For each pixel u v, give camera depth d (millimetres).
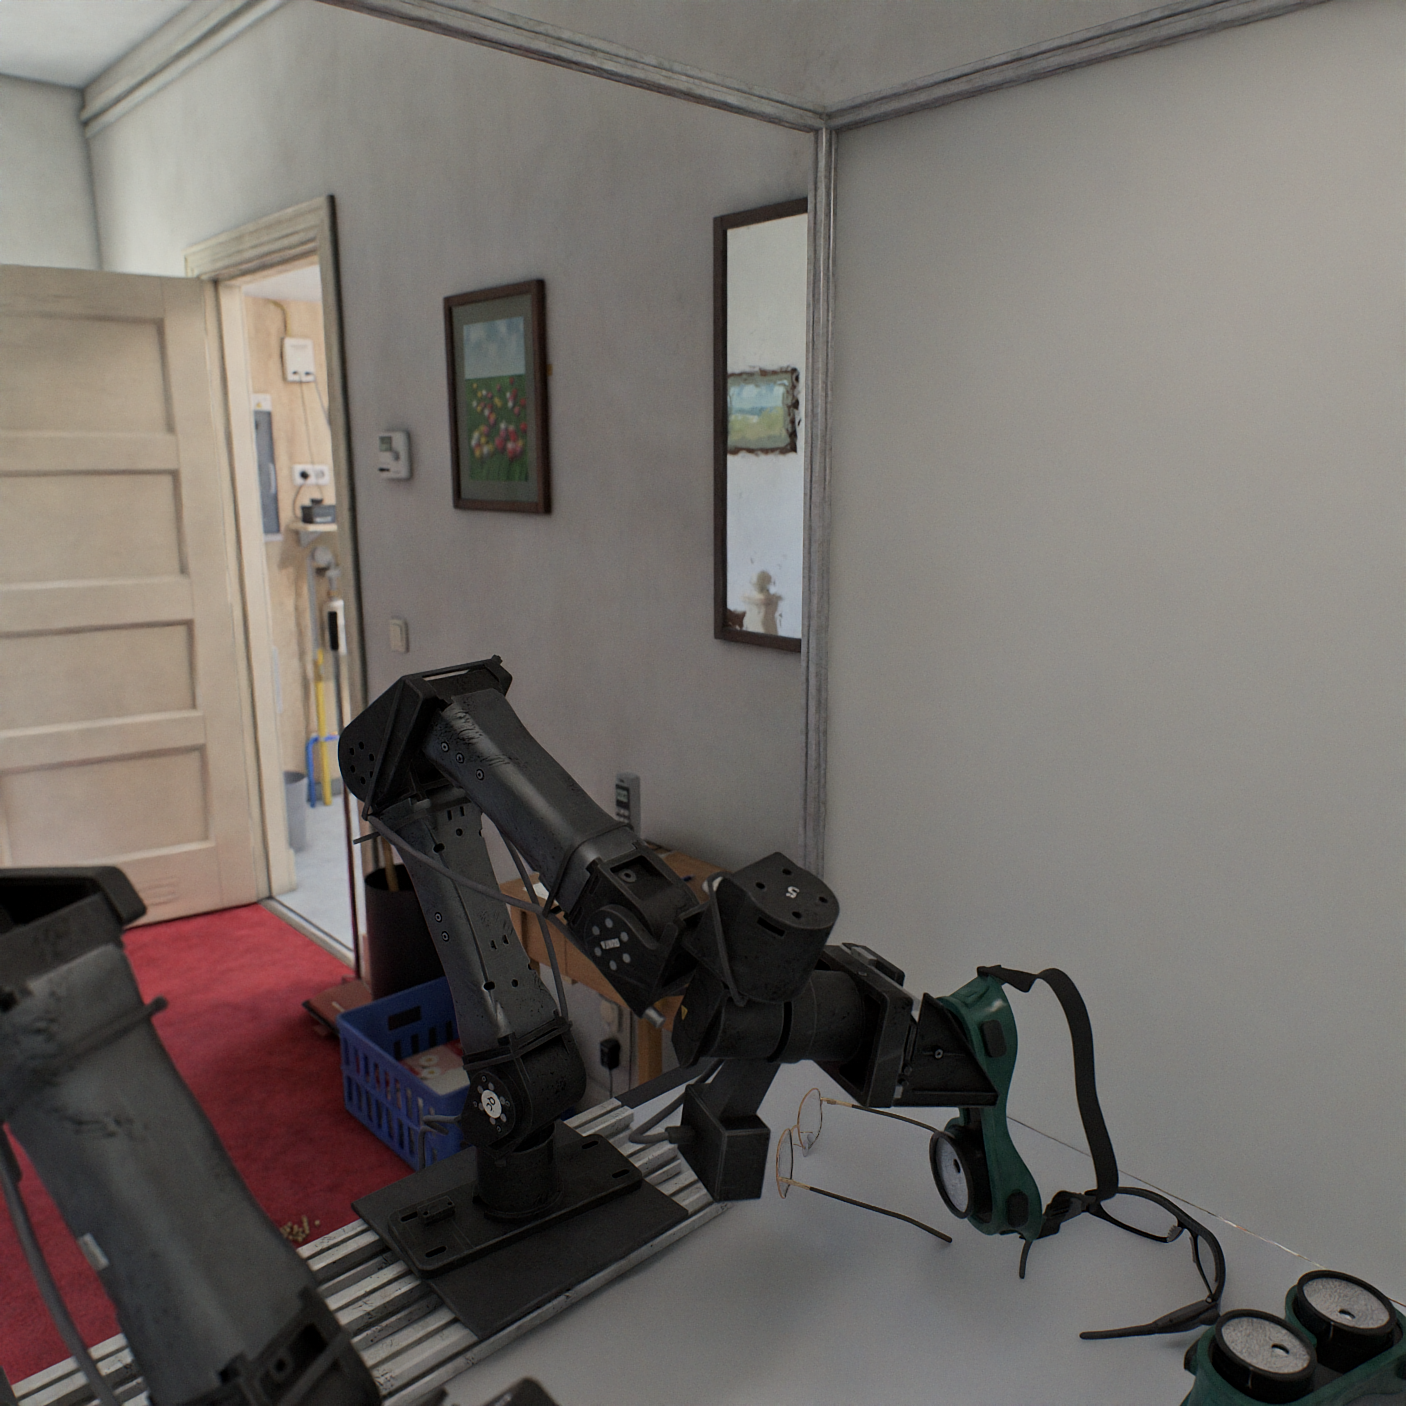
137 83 3656
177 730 3676
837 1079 736
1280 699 832
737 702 2037
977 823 1044
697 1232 911
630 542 2192
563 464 2312
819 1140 1032
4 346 3261
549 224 2233
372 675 3072
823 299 1066
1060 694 963
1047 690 971
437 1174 927
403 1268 829
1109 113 861
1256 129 788
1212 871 888
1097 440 906
